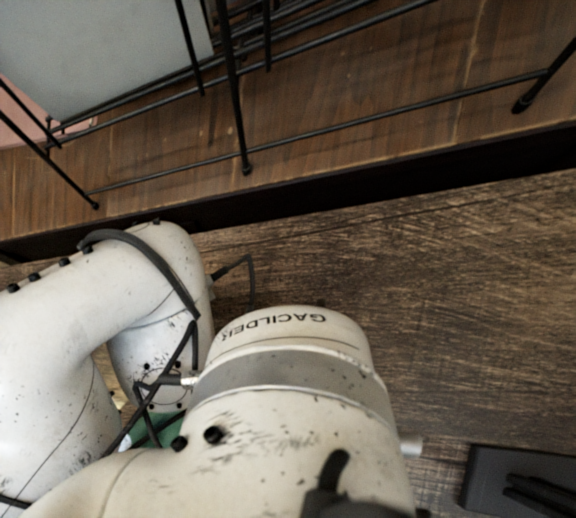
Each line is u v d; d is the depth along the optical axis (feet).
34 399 0.430
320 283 0.975
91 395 0.507
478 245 0.800
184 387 0.519
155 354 0.566
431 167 1.229
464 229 0.809
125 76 1.060
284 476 0.230
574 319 0.734
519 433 0.796
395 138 1.104
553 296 0.747
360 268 0.923
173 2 0.817
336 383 0.289
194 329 0.545
